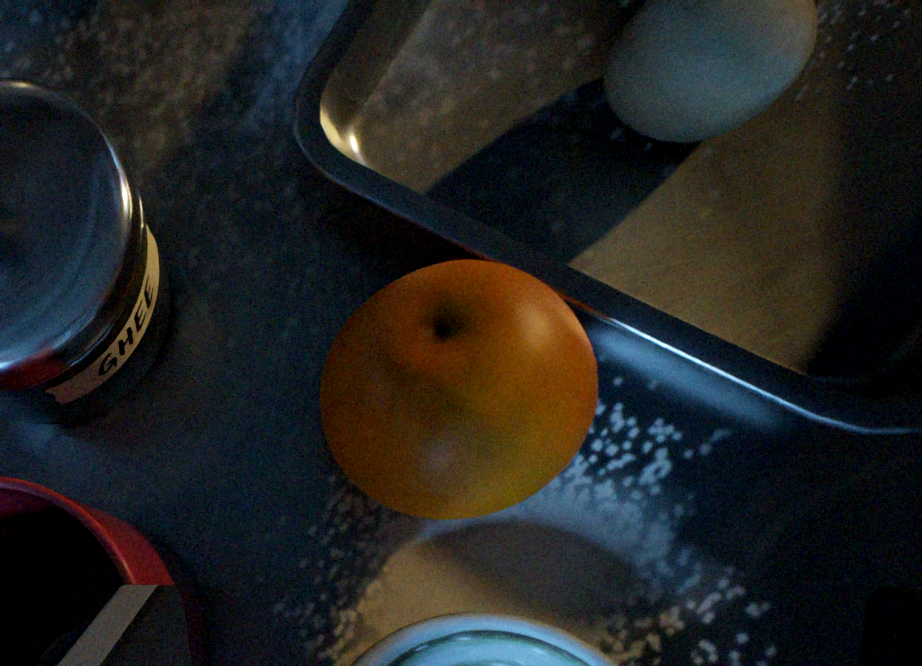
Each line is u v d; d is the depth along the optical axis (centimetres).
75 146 22.4
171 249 29.4
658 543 24.8
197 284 29.0
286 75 29.1
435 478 21.1
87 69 30.9
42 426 29.8
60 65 31.2
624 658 24.6
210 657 27.5
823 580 23.8
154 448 28.8
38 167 22.5
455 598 25.8
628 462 25.2
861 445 24.0
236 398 28.3
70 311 22.0
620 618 24.7
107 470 29.1
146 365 28.1
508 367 19.8
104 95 30.7
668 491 24.9
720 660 24.2
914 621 7.6
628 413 25.4
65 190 22.3
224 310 28.7
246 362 28.3
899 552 23.5
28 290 22.2
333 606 26.8
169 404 28.8
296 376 27.9
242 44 29.6
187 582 25.8
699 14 22.8
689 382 25.1
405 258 27.5
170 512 28.4
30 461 29.8
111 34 30.9
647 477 24.9
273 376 28.1
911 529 23.5
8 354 22.3
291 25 29.3
